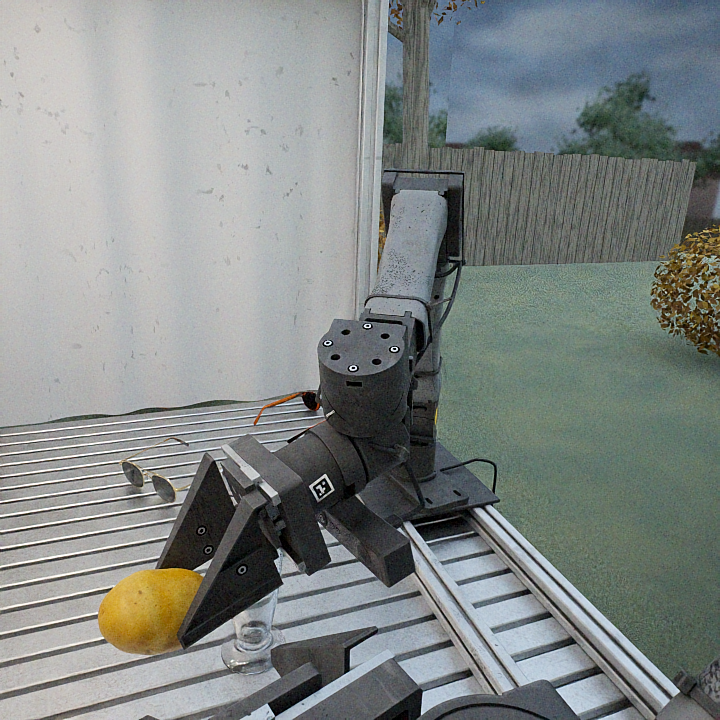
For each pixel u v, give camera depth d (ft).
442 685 1.808
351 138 3.667
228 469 1.277
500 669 1.754
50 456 3.099
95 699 1.712
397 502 2.577
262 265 3.683
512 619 2.082
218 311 3.735
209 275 3.647
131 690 1.745
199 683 1.777
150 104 3.189
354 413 1.262
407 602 2.145
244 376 3.873
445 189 1.938
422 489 2.630
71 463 3.035
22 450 3.151
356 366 1.213
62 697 1.714
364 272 3.791
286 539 1.298
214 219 3.545
